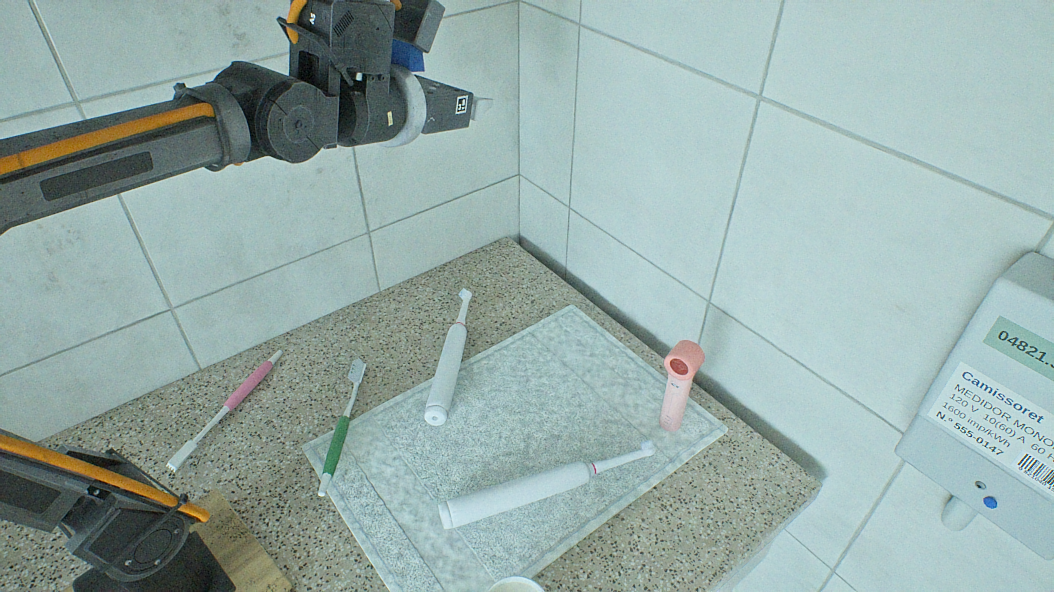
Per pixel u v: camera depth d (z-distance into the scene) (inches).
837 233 23.01
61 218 24.45
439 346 32.97
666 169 28.56
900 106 19.56
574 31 29.78
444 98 22.80
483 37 31.91
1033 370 17.23
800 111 22.29
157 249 27.36
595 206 33.73
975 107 17.95
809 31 20.91
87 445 28.19
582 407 29.78
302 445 28.29
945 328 21.17
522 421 29.15
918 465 21.70
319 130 18.77
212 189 27.49
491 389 30.58
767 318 27.25
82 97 22.85
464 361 31.95
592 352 32.47
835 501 28.24
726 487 26.79
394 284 36.80
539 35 31.90
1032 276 17.13
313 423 29.20
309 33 18.34
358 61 19.50
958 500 21.88
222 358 32.22
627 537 25.08
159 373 30.47
